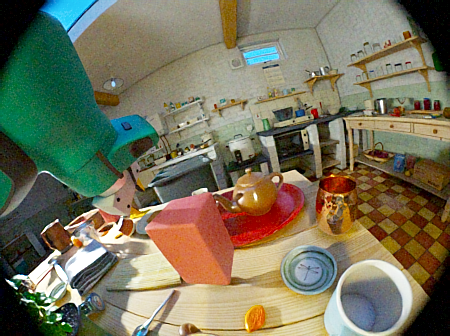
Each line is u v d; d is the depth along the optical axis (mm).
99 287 214
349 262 147
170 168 1394
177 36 1309
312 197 358
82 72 59
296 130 1763
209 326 133
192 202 179
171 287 219
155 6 708
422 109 451
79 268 208
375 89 1022
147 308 170
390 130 733
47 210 2200
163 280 229
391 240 501
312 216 292
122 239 445
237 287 194
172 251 148
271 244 266
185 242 137
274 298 154
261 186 340
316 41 1536
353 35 879
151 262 293
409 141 746
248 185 351
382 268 67
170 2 724
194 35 1400
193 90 2047
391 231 552
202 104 2112
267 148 1736
